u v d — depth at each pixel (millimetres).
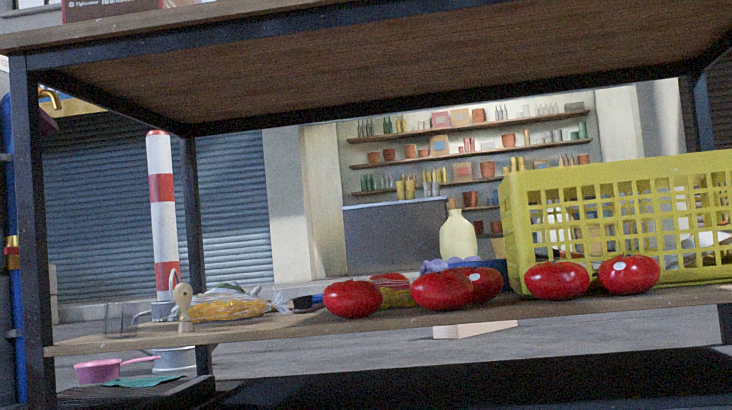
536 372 1697
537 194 1664
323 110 2061
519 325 2741
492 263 1681
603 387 1453
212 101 1869
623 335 2194
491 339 2401
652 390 1382
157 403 1534
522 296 1448
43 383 1291
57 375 2541
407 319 1198
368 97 1991
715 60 1768
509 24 1462
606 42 1661
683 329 2202
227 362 2453
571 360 1822
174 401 1615
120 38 1310
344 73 1716
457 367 1881
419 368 1925
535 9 1381
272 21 1266
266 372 2123
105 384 1873
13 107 1333
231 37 1276
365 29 1405
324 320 1308
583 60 1806
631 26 1553
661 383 1439
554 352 1983
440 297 1220
